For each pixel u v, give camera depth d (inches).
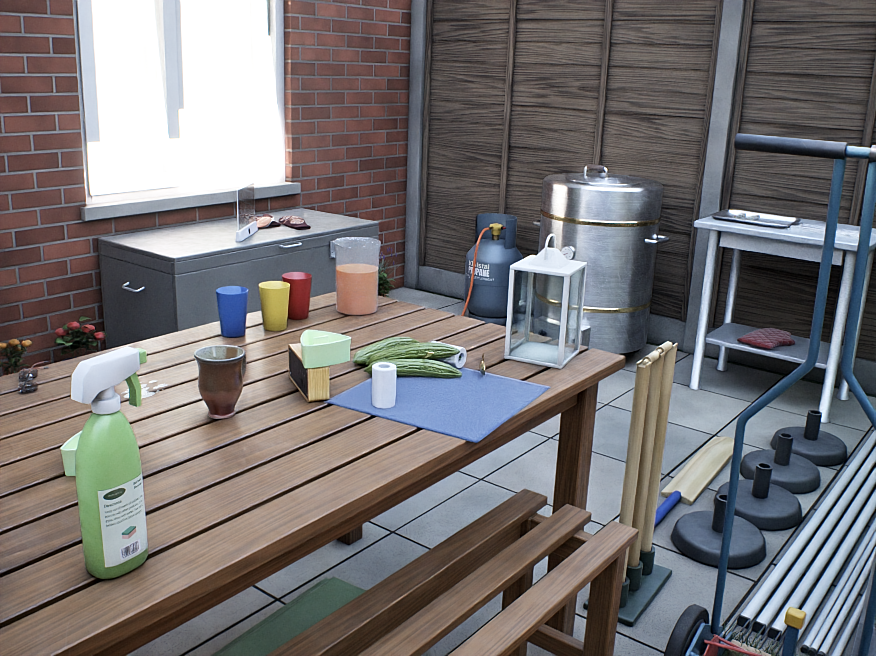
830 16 143.47
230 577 42.53
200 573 41.36
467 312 193.44
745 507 105.95
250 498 48.71
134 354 39.68
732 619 86.90
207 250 136.84
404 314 86.18
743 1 150.42
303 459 53.77
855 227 142.84
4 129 128.63
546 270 70.09
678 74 162.09
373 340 77.37
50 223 137.72
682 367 162.20
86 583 40.28
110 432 38.91
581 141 177.60
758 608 87.46
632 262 153.16
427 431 58.57
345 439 56.86
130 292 140.65
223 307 75.64
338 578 91.89
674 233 169.36
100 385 38.38
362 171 193.50
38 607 38.45
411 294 206.90
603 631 69.68
